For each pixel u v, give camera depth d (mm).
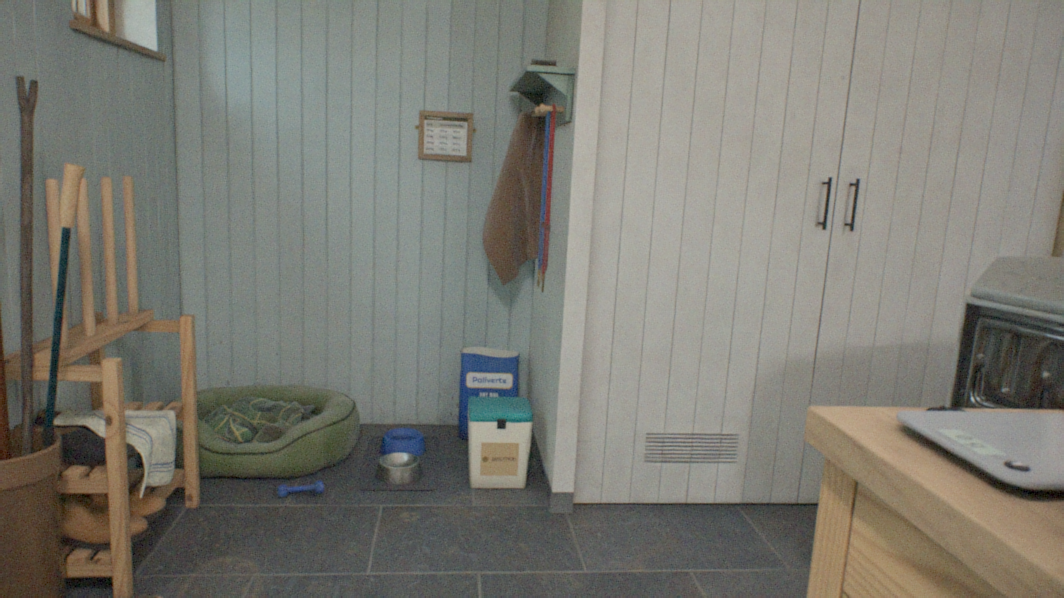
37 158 1887
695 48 2223
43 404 1953
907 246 2411
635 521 2375
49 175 1947
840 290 2414
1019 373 1556
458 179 2970
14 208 1794
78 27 2032
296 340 3020
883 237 2396
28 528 1543
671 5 2193
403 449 2767
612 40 2193
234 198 2893
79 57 2085
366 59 2851
